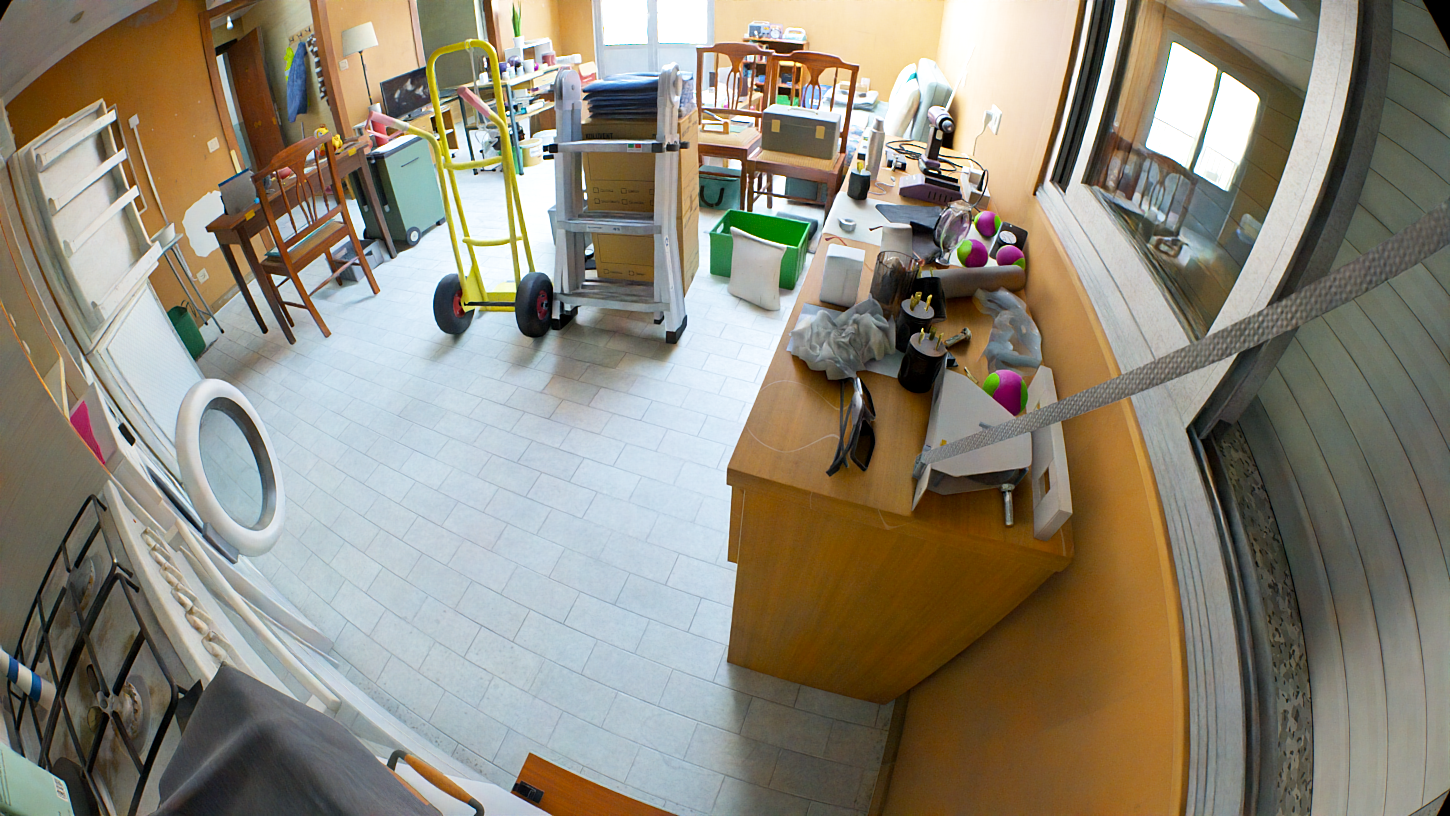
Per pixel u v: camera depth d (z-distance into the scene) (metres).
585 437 1.580
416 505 1.376
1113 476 0.464
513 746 0.936
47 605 0.200
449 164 1.528
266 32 2.476
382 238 2.609
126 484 0.439
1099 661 0.379
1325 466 0.218
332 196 3.580
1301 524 0.240
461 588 1.204
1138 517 0.393
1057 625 0.494
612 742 0.965
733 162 3.392
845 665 0.890
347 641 1.052
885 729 0.982
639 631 1.157
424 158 2.423
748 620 0.865
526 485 1.446
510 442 1.559
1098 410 0.534
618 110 1.598
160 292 1.777
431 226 2.774
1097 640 0.397
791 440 0.581
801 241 2.052
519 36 4.057
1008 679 0.566
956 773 0.587
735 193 2.665
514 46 4.119
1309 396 0.253
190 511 0.835
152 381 1.076
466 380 1.762
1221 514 0.275
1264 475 0.314
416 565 1.237
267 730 0.218
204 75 1.466
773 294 2.018
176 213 1.722
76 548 0.288
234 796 0.172
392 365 1.829
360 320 2.070
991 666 0.637
